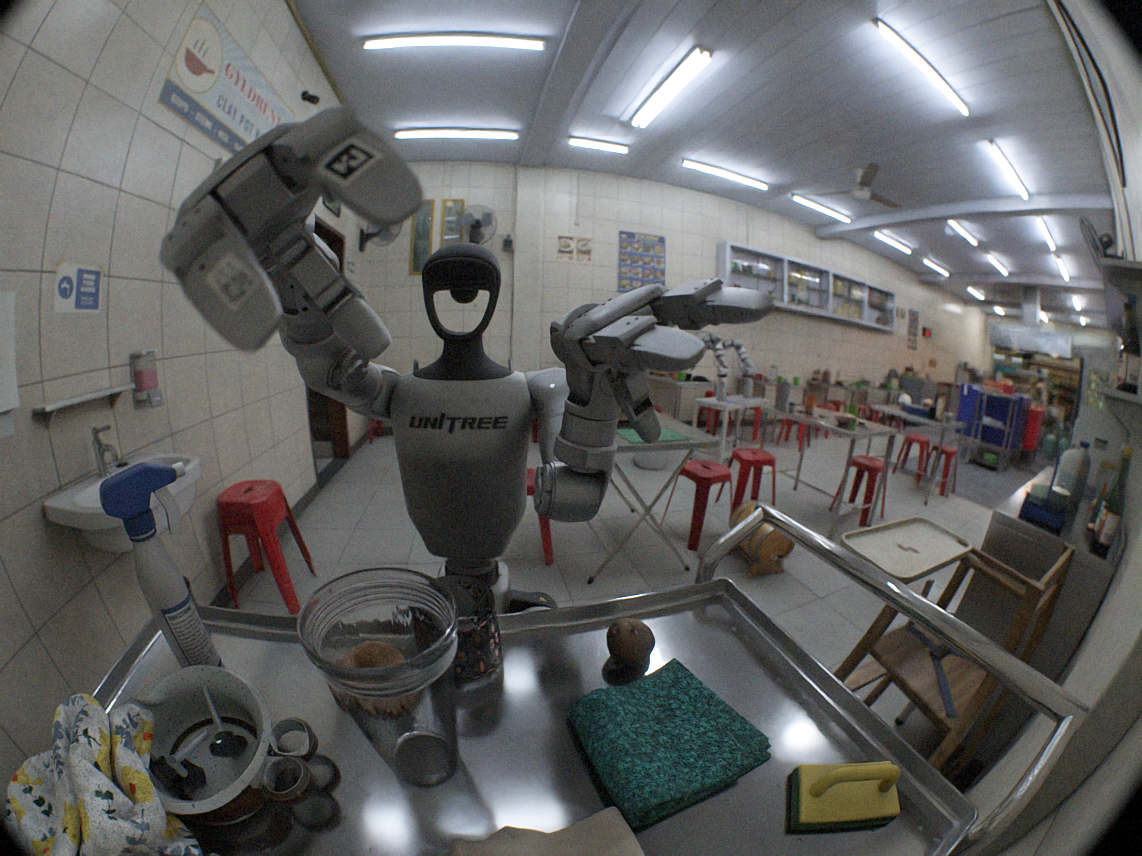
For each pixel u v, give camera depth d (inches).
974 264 158.97
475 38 68.09
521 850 6.06
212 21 22.66
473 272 19.60
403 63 76.51
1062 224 57.41
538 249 168.69
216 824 3.95
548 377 22.33
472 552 22.94
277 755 6.99
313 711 10.27
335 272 7.18
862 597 59.09
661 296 9.75
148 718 4.74
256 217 4.97
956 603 48.32
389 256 157.61
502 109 109.94
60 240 15.27
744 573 73.40
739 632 15.98
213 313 3.28
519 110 111.06
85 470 23.14
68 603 16.17
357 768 8.42
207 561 47.53
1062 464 22.12
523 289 171.52
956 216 103.41
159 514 26.02
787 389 101.89
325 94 76.30
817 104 79.14
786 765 8.44
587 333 10.19
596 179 168.08
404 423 20.76
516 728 11.22
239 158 4.15
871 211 147.89
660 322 10.81
